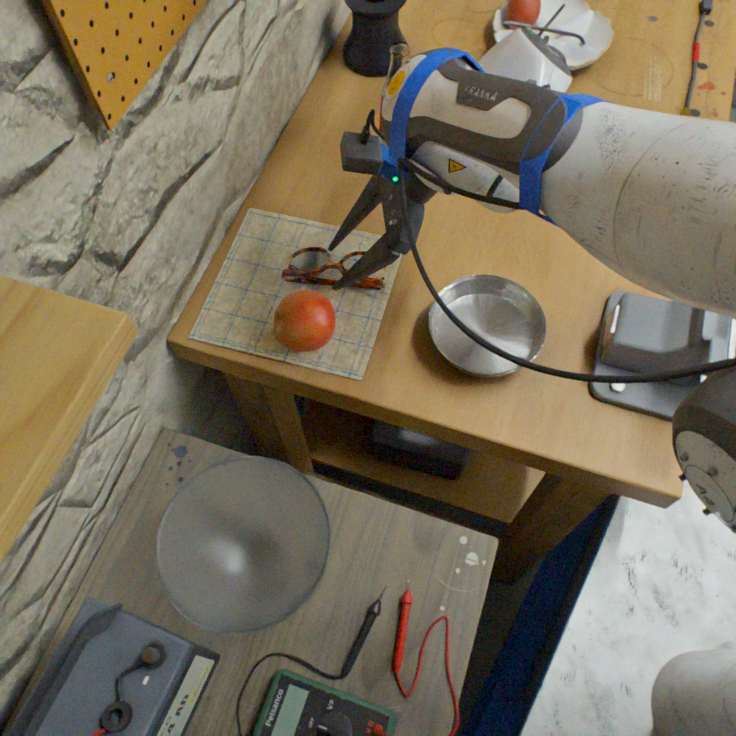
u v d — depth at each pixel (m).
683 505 0.917
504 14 1.155
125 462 0.874
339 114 1.074
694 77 1.091
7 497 0.345
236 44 0.839
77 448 0.754
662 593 0.862
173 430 0.945
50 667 0.655
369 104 1.084
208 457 0.924
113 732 0.626
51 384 0.376
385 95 0.599
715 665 0.732
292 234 0.954
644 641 0.835
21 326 0.395
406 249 0.779
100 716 0.634
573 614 0.852
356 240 0.947
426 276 0.517
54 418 0.366
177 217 0.821
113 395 0.796
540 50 0.618
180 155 0.786
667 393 0.812
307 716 0.744
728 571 0.874
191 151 0.808
